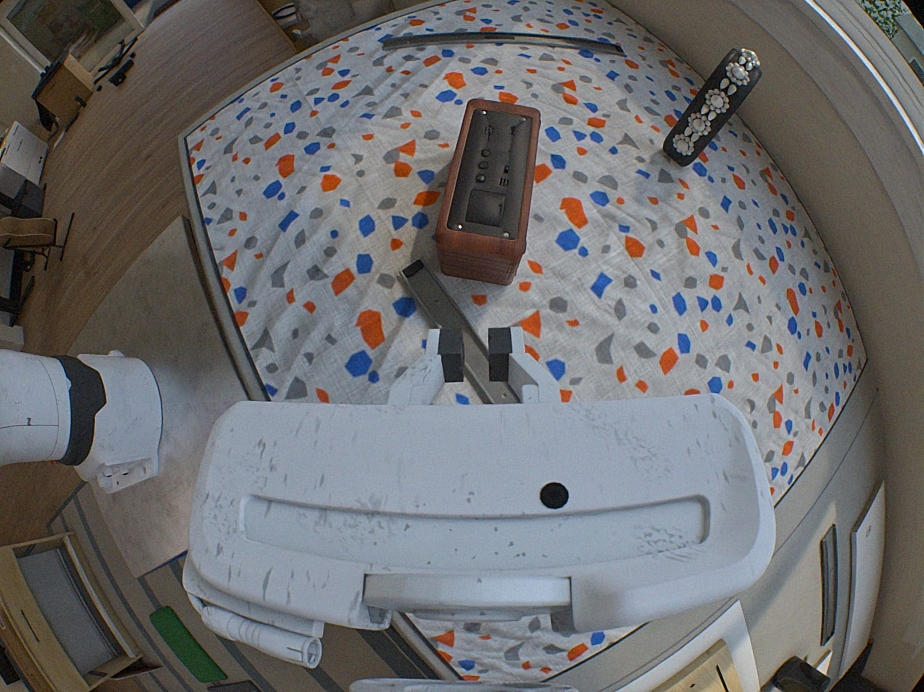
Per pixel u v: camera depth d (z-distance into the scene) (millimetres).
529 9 373
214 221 340
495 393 305
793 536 270
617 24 369
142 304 369
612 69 352
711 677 233
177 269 372
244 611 84
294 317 321
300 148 346
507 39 354
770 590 262
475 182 261
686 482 91
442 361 152
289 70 369
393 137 343
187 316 363
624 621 61
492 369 154
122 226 1188
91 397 242
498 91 348
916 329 187
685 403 110
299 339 318
